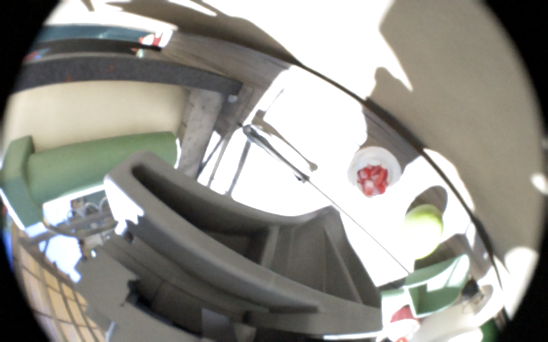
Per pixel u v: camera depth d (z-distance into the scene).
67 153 0.080
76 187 0.094
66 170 0.079
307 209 0.247
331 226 0.091
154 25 0.335
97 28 0.459
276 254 0.053
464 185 0.103
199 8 0.109
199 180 0.340
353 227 0.216
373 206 0.196
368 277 0.062
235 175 0.304
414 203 0.166
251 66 0.237
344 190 0.213
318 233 0.077
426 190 0.154
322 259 0.067
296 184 0.247
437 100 0.055
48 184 0.058
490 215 0.065
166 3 0.096
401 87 0.079
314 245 0.070
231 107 0.255
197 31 0.300
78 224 1.004
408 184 0.167
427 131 0.104
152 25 0.342
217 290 0.073
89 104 0.107
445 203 0.140
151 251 0.063
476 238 0.109
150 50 0.316
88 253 3.605
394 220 0.184
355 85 0.156
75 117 0.093
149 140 0.175
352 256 0.078
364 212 0.204
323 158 0.218
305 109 0.214
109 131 0.146
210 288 0.072
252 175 0.284
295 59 0.212
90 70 0.061
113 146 0.132
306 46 0.126
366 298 0.055
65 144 0.090
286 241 0.060
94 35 0.495
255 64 0.233
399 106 0.113
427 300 0.133
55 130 0.070
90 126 0.117
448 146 0.085
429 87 0.052
